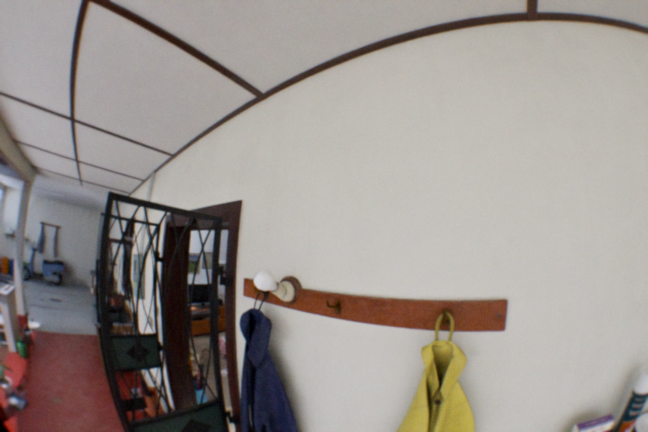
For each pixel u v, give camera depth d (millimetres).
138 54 595
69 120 827
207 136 1332
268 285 596
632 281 191
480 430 311
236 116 1159
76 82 568
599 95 285
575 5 239
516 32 441
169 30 537
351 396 520
